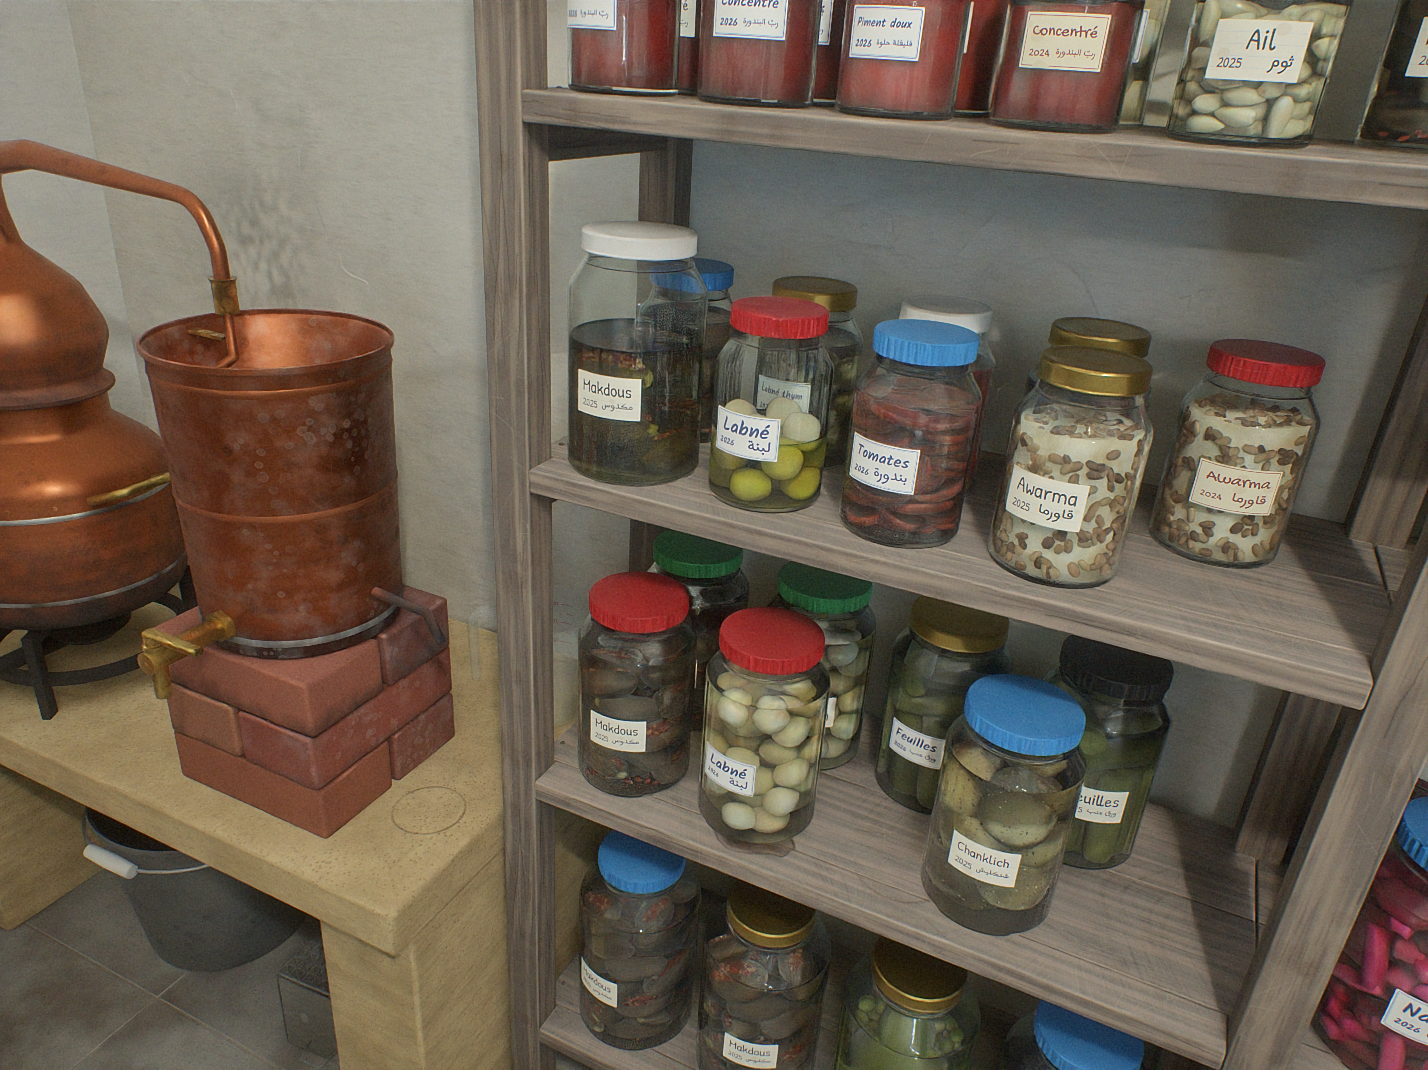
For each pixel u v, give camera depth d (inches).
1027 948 36.54
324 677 40.56
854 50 27.84
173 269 60.20
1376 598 31.59
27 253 44.80
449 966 45.01
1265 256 35.85
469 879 44.38
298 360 44.22
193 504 38.66
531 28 31.48
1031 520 30.32
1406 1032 31.04
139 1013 55.50
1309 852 29.62
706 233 44.67
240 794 44.66
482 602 59.15
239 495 37.81
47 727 48.89
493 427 37.12
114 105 57.41
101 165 39.83
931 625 39.98
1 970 57.44
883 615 47.80
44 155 40.69
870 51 27.48
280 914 58.73
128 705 50.80
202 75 53.84
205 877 54.03
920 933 36.96
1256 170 24.03
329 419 37.78
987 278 40.19
